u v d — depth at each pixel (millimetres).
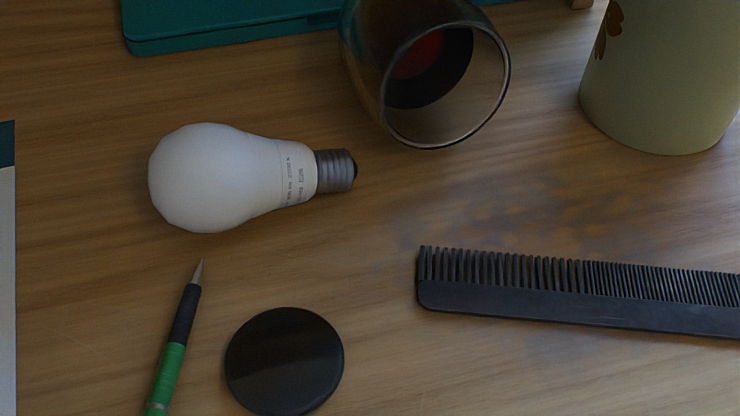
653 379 313
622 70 383
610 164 402
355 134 413
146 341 320
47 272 344
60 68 447
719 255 360
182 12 459
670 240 366
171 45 453
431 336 325
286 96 435
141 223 365
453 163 399
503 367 315
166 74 446
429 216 373
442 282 339
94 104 426
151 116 420
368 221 370
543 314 329
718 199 386
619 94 393
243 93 435
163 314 329
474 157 403
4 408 297
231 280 343
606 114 409
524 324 330
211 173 319
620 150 410
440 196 383
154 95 432
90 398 301
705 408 305
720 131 401
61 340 319
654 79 370
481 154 405
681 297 338
